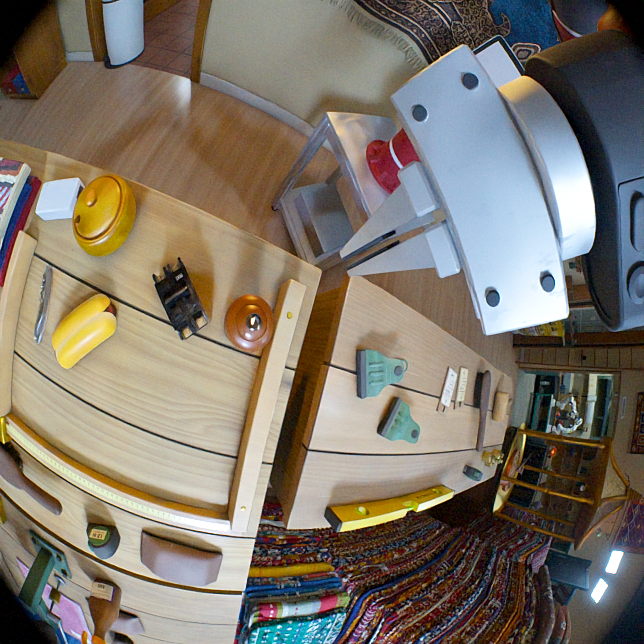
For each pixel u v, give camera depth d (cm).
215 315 34.0
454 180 6.8
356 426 41.7
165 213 29.7
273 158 122.3
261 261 38.0
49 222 17.1
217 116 103.6
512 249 6.3
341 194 145.5
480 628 31.5
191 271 32.2
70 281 20.8
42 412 15.7
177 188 95.2
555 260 5.2
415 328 50.5
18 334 13.3
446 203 7.4
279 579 55.3
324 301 52.5
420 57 62.7
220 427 33.4
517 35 29.1
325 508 37.8
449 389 56.6
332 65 82.6
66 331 17.8
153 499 25.1
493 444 79.7
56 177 16.5
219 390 33.8
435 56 59.5
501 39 20.4
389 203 10.3
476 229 7.0
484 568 70.3
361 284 43.2
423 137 6.8
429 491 52.1
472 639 27.5
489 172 5.8
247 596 44.3
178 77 86.6
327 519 36.2
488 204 6.3
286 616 41.8
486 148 5.5
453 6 32.7
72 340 18.3
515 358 325.2
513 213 5.8
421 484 52.2
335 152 66.0
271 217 121.7
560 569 93.2
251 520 34.3
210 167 103.8
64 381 19.5
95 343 21.5
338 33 64.4
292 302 35.3
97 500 19.6
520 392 354.2
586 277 6.4
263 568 55.7
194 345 32.2
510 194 5.6
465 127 5.6
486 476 78.3
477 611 42.3
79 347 19.2
